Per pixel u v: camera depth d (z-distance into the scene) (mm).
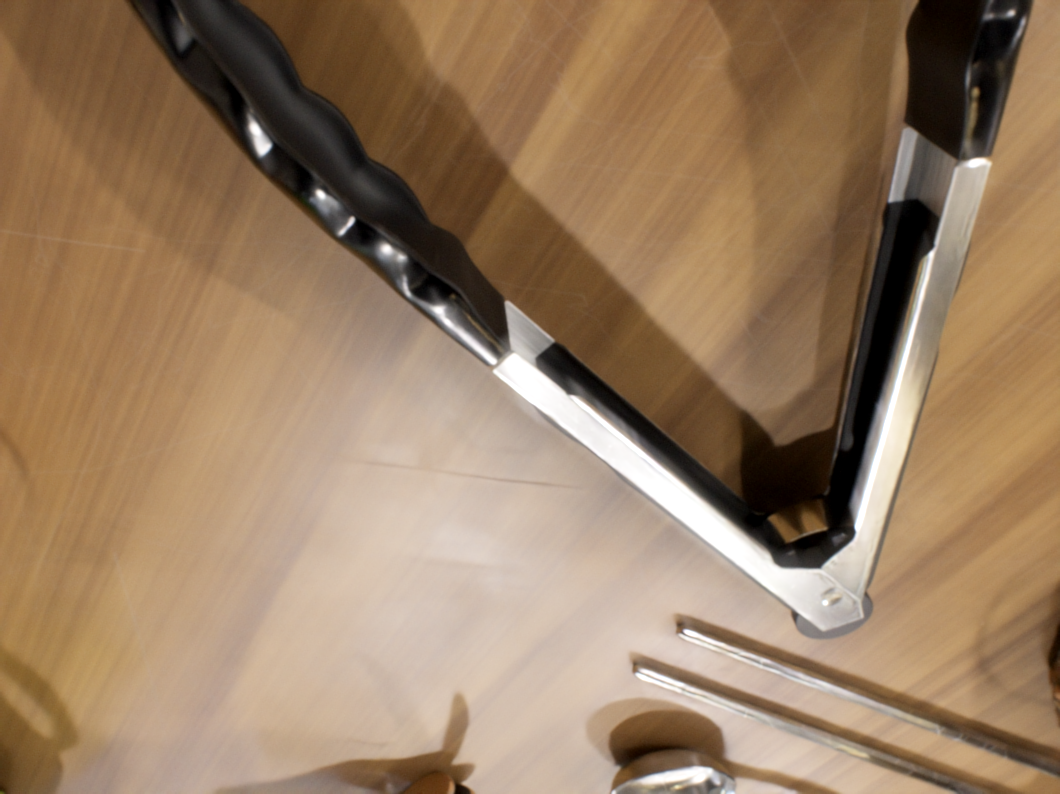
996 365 195
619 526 220
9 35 140
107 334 176
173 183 157
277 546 217
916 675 270
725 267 175
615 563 229
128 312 173
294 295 173
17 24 139
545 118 154
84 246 163
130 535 211
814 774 305
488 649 248
